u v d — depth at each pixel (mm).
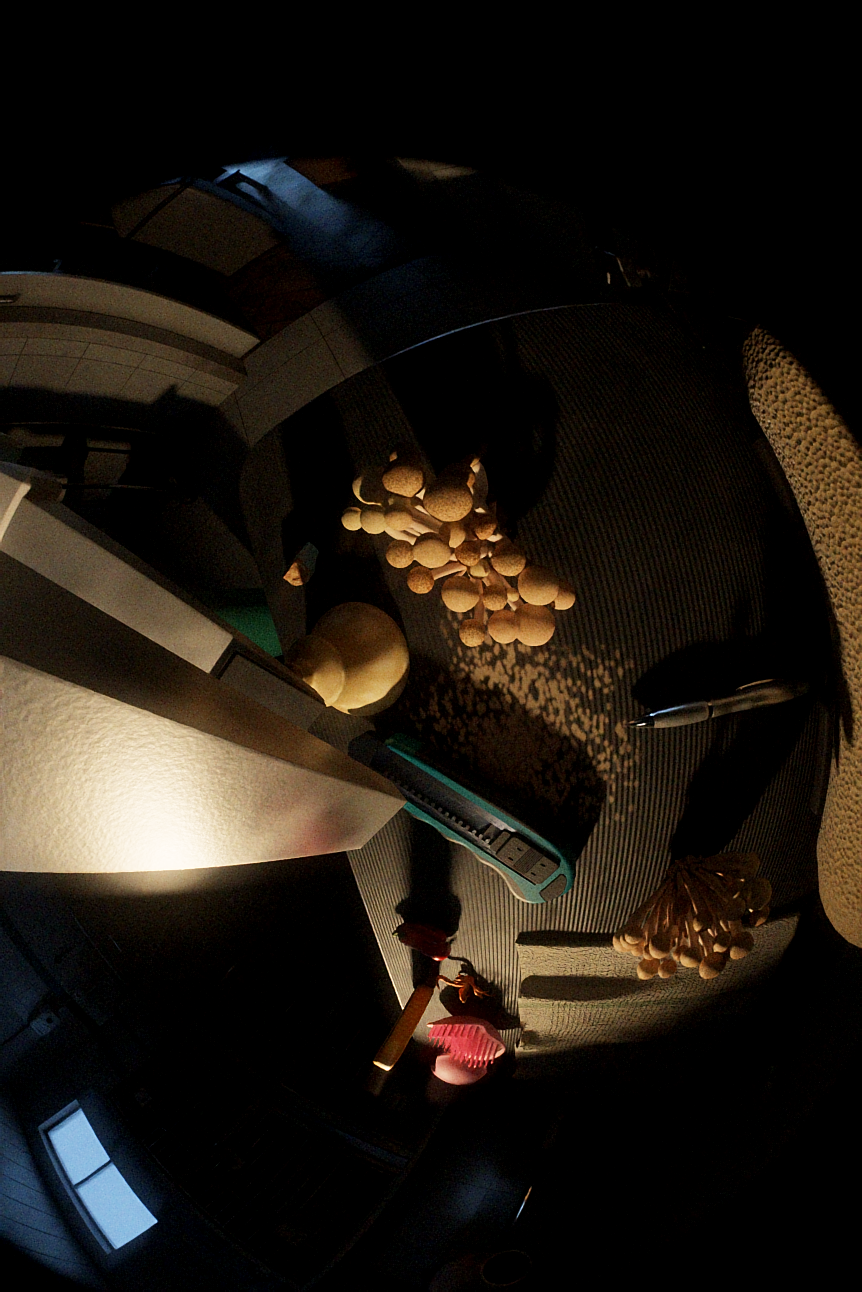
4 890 1458
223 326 455
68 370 301
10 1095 728
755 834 111
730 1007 119
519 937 247
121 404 567
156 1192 494
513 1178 506
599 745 169
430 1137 588
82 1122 857
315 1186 659
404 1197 458
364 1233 261
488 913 256
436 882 273
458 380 118
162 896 2463
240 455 843
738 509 64
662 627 125
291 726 50
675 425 64
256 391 703
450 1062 338
